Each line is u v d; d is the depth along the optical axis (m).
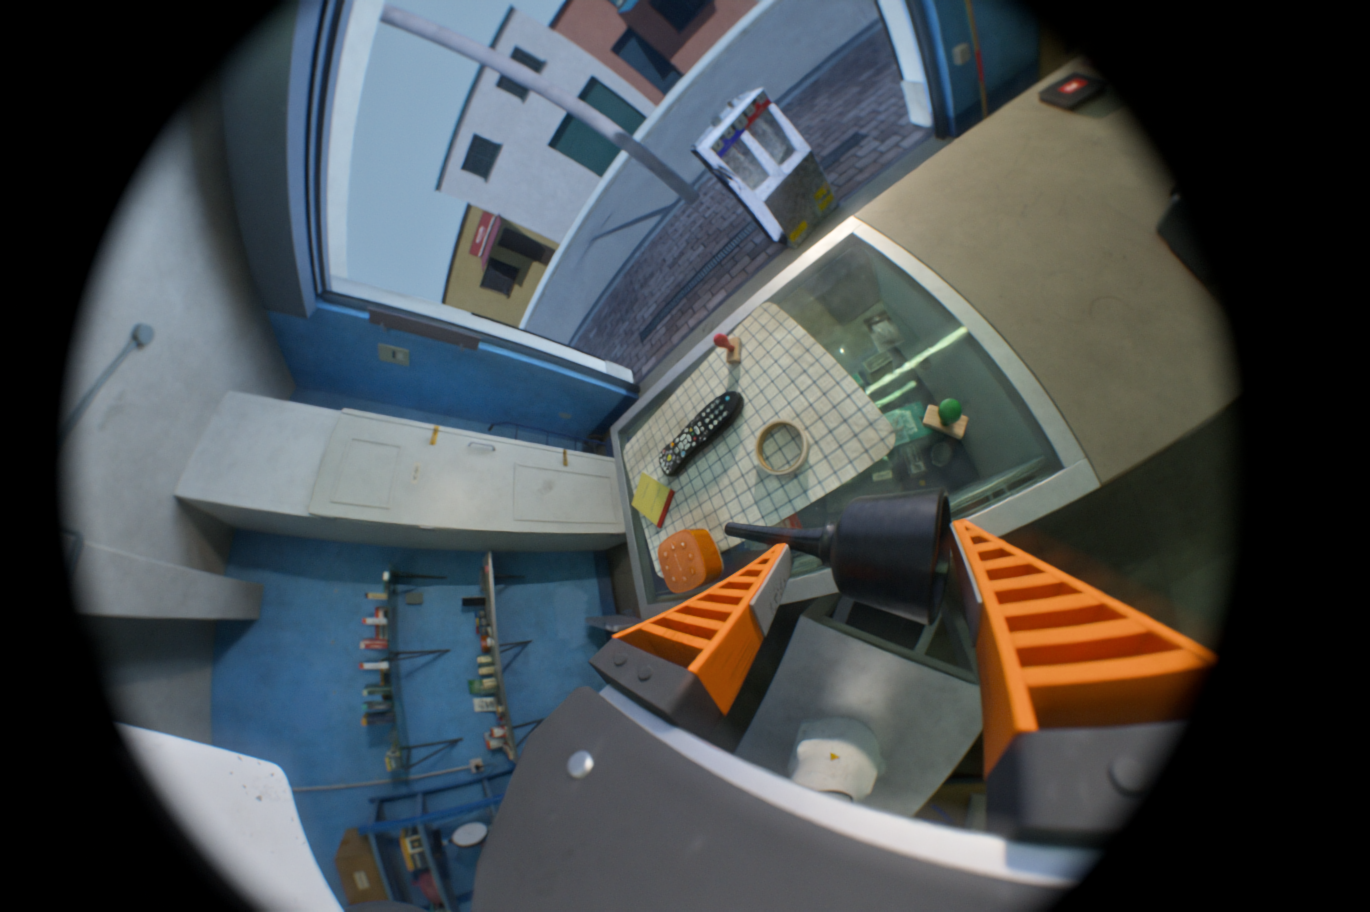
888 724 0.258
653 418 0.660
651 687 0.054
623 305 2.936
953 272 0.201
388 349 1.208
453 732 0.981
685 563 0.433
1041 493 0.130
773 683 0.441
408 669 1.022
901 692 0.264
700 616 0.084
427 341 1.294
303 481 0.724
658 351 2.245
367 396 1.442
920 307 0.310
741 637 0.068
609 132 1.444
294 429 0.739
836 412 0.338
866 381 0.624
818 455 0.353
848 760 0.232
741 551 0.870
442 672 1.145
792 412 0.393
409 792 0.608
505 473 1.507
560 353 1.955
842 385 0.333
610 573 2.299
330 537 0.973
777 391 0.417
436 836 0.454
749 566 0.095
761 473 0.423
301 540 0.875
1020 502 0.148
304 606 0.758
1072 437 0.105
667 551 0.469
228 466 0.446
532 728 1.214
